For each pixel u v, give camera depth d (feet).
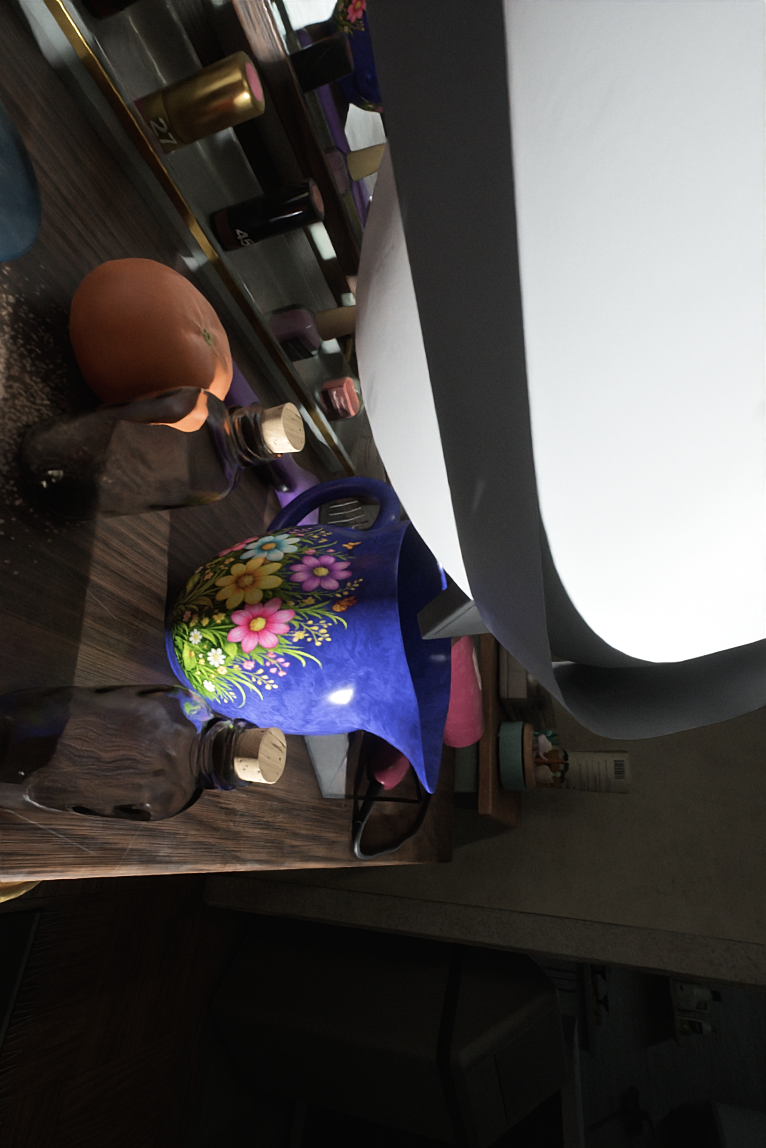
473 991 4.048
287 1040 4.189
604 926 3.445
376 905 3.937
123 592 0.750
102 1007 3.467
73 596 0.674
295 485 1.137
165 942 3.999
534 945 3.523
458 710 1.957
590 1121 11.035
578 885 3.627
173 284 0.651
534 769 2.922
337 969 4.399
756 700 0.183
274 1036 4.221
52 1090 3.132
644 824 3.652
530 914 3.604
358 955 4.475
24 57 0.665
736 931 3.272
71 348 0.696
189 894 4.267
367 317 0.178
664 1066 11.017
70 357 0.693
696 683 0.193
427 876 3.956
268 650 0.682
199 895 4.375
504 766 2.836
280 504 1.163
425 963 4.309
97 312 0.619
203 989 4.351
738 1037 10.851
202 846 0.870
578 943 3.452
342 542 0.733
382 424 0.182
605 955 3.382
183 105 0.765
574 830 3.772
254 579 0.708
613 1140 10.819
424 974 4.230
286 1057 4.303
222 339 0.732
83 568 0.690
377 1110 4.229
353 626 0.664
